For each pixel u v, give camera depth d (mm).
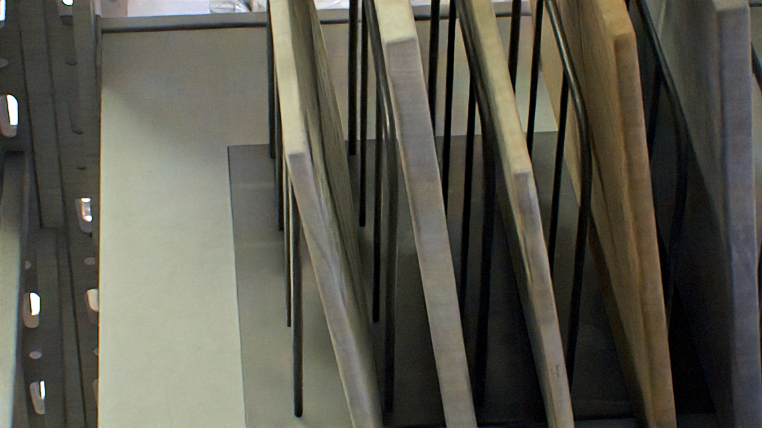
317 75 811
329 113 845
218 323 856
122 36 1012
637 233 671
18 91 1047
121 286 873
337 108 935
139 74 988
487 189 753
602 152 730
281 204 889
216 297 869
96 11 1049
